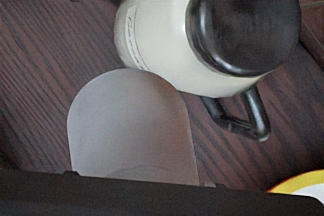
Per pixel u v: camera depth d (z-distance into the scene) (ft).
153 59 1.192
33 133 1.536
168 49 1.114
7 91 1.506
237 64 1.022
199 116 1.663
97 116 0.754
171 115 0.767
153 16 1.130
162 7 1.111
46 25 1.516
